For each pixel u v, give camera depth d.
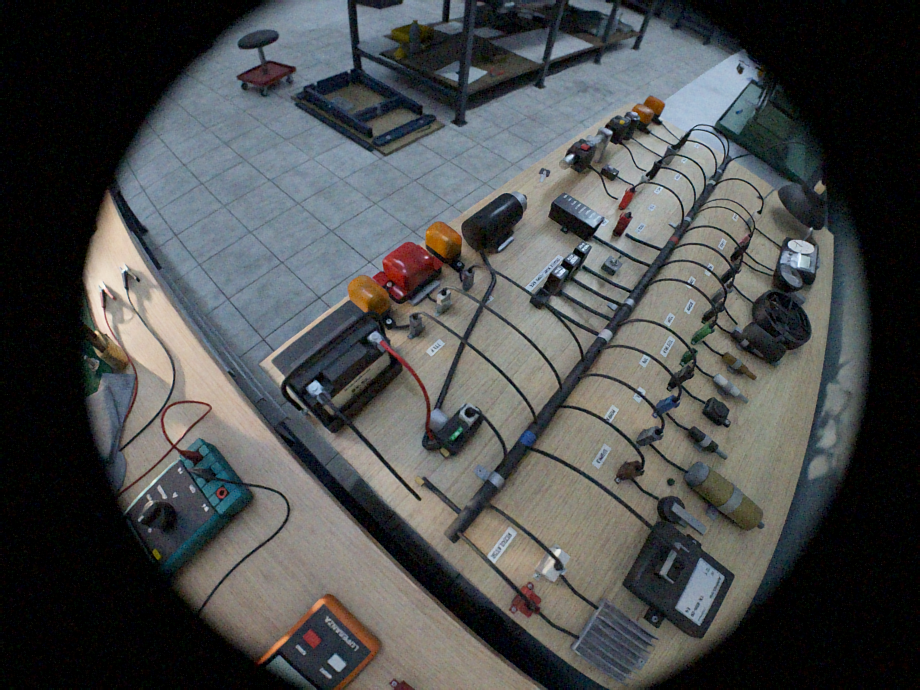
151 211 1.689
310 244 1.689
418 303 0.549
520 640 0.927
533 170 0.756
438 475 0.429
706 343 0.570
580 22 3.186
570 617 0.365
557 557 0.330
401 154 2.117
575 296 0.594
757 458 0.485
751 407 0.528
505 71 2.431
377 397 0.468
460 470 0.435
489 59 2.457
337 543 0.361
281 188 1.861
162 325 0.456
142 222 1.646
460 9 3.760
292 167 1.958
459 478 0.430
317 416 0.413
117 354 0.397
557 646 0.348
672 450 0.479
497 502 0.421
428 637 0.327
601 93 2.930
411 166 2.067
